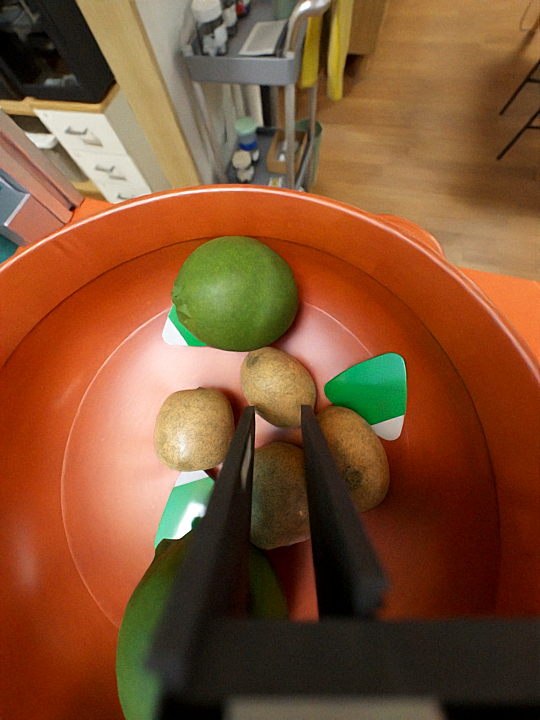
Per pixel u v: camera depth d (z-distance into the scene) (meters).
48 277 0.114
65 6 0.723
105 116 0.910
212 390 0.137
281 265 0.111
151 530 0.136
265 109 0.906
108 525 0.133
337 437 0.097
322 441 0.069
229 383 0.166
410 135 1.403
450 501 0.103
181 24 0.512
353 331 0.144
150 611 0.078
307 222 0.112
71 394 0.144
